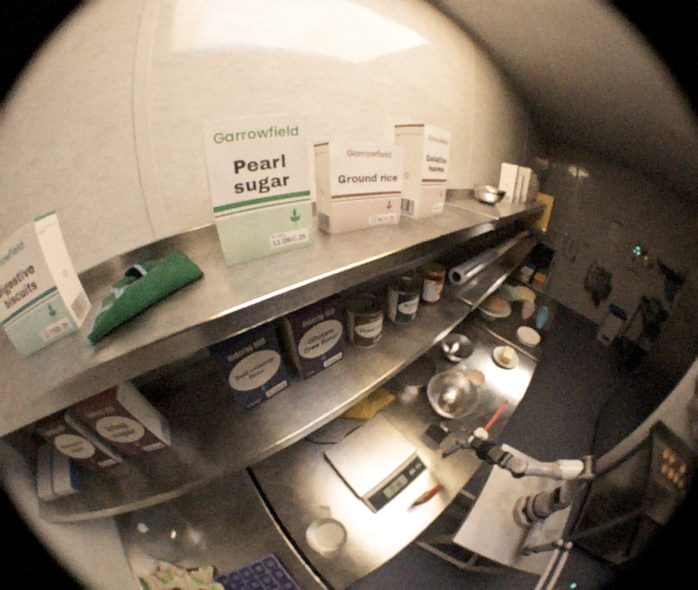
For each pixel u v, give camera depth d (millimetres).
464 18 419
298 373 550
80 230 236
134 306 208
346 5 288
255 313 250
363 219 441
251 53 280
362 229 452
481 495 556
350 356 613
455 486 623
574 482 272
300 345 479
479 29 466
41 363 114
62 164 153
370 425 810
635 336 1710
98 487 191
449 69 575
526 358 1122
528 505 414
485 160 1003
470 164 919
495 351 1179
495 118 907
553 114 1141
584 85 467
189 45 198
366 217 442
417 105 587
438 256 1073
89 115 150
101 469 233
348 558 429
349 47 375
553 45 322
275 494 623
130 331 191
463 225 506
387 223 476
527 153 1462
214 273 302
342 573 379
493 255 1064
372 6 313
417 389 983
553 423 1436
